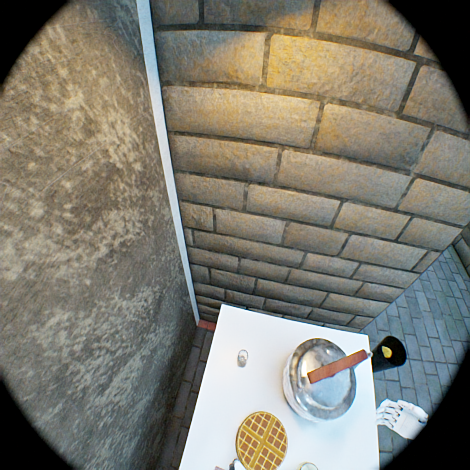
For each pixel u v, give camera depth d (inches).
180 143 27.11
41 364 12.67
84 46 12.23
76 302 15.84
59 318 14.19
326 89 19.38
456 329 60.87
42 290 12.55
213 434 25.96
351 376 25.08
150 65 20.22
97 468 19.50
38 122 10.54
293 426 26.55
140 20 16.92
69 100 12.28
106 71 14.79
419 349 57.81
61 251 13.86
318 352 27.03
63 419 14.74
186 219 36.46
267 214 31.97
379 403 49.19
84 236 15.96
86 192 15.48
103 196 17.49
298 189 27.96
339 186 26.02
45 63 9.99
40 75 9.91
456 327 61.39
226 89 21.74
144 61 19.10
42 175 11.52
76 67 12.12
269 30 17.30
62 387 14.67
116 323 21.93
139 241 24.68
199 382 53.82
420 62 15.43
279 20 16.48
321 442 25.07
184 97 23.03
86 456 17.65
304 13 15.67
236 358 32.72
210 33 18.29
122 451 25.20
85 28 11.86
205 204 33.51
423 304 67.80
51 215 12.65
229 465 23.28
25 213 10.79
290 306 47.90
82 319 16.69
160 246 30.68
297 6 15.43
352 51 16.60
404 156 21.27
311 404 23.88
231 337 34.88
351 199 26.91
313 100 20.48
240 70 20.03
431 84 16.09
